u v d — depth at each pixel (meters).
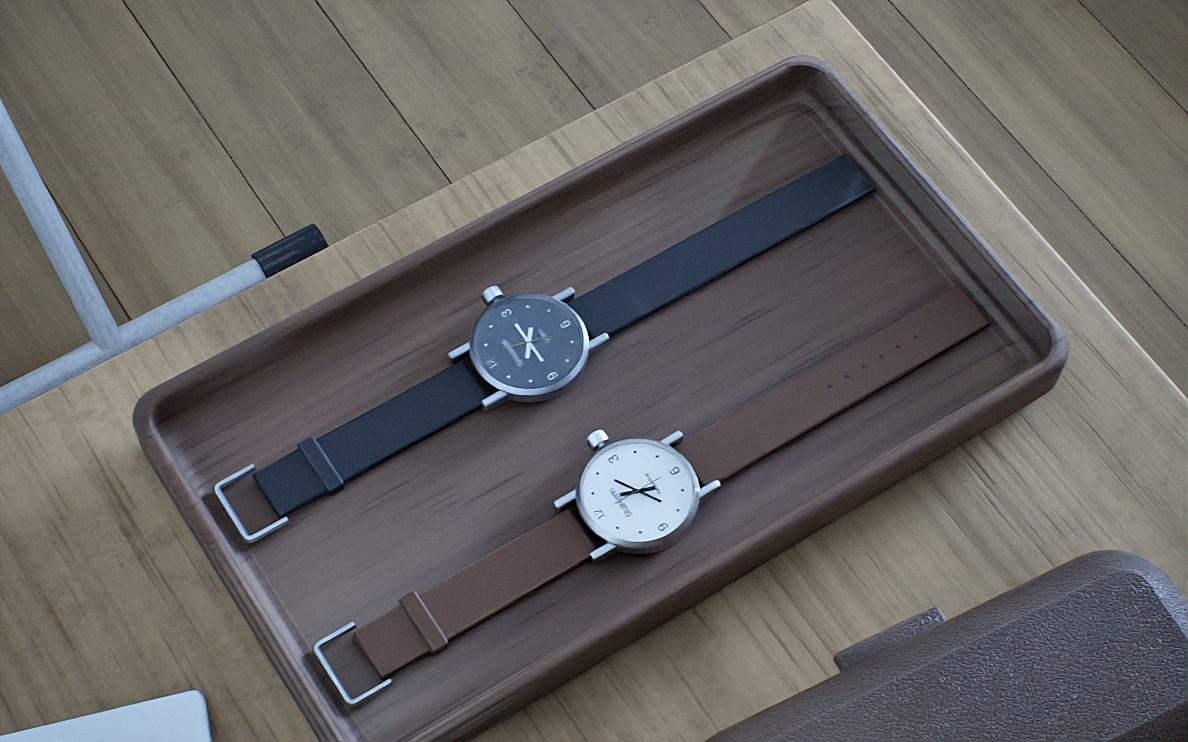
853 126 0.711
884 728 0.567
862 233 0.700
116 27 1.752
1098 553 0.600
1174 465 0.665
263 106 1.714
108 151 1.689
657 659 0.629
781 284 0.689
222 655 0.628
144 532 0.647
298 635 0.625
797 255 0.695
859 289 0.689
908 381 0.672
